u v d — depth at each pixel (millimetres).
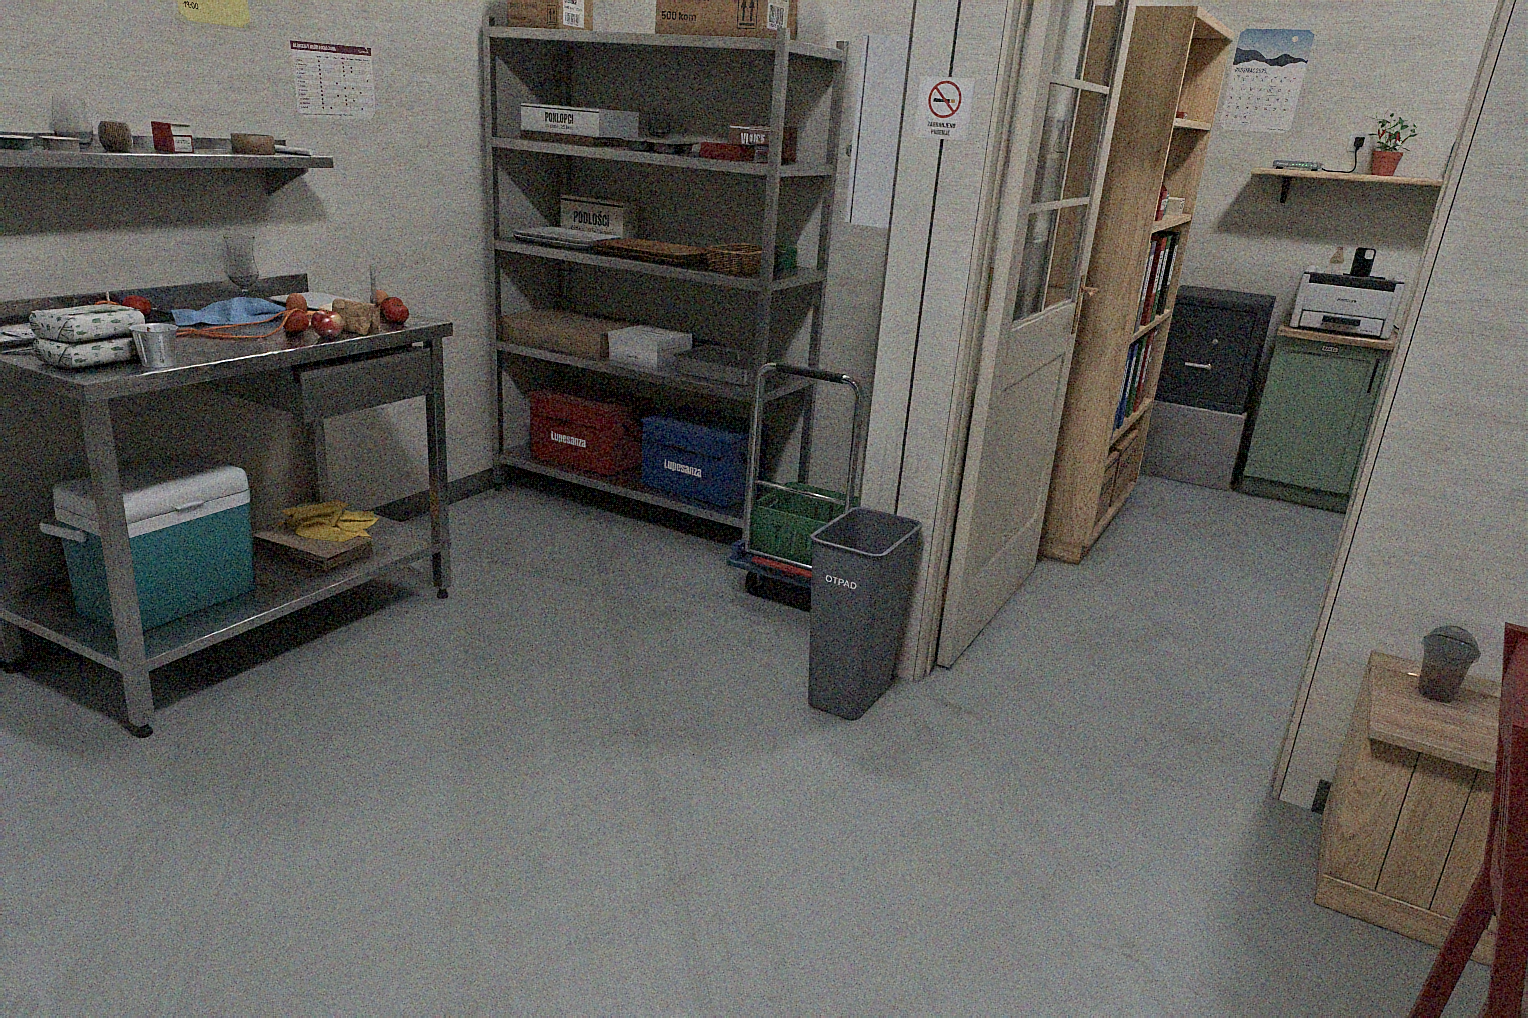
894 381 2863
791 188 3827
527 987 1942
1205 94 4170
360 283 3560
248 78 3065
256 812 2351
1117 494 4452
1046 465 3702
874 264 3752
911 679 3095
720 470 3838
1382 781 2182
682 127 3975
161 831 2276
